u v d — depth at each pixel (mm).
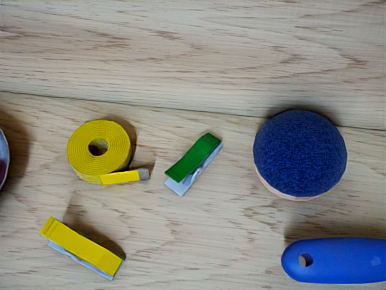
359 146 361
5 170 327
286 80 329
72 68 350
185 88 354
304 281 287
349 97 337
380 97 332
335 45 290
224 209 338
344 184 346
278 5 266
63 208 340
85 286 313
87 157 342
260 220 333
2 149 343
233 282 312
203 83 345
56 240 308
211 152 352
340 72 313
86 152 344
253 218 334
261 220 333
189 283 313
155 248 325
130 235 329
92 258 307
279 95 346
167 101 374
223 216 335
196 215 336
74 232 314
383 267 282
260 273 315
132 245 326
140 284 313
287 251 291
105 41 316
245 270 316
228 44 303
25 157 362
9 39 328
